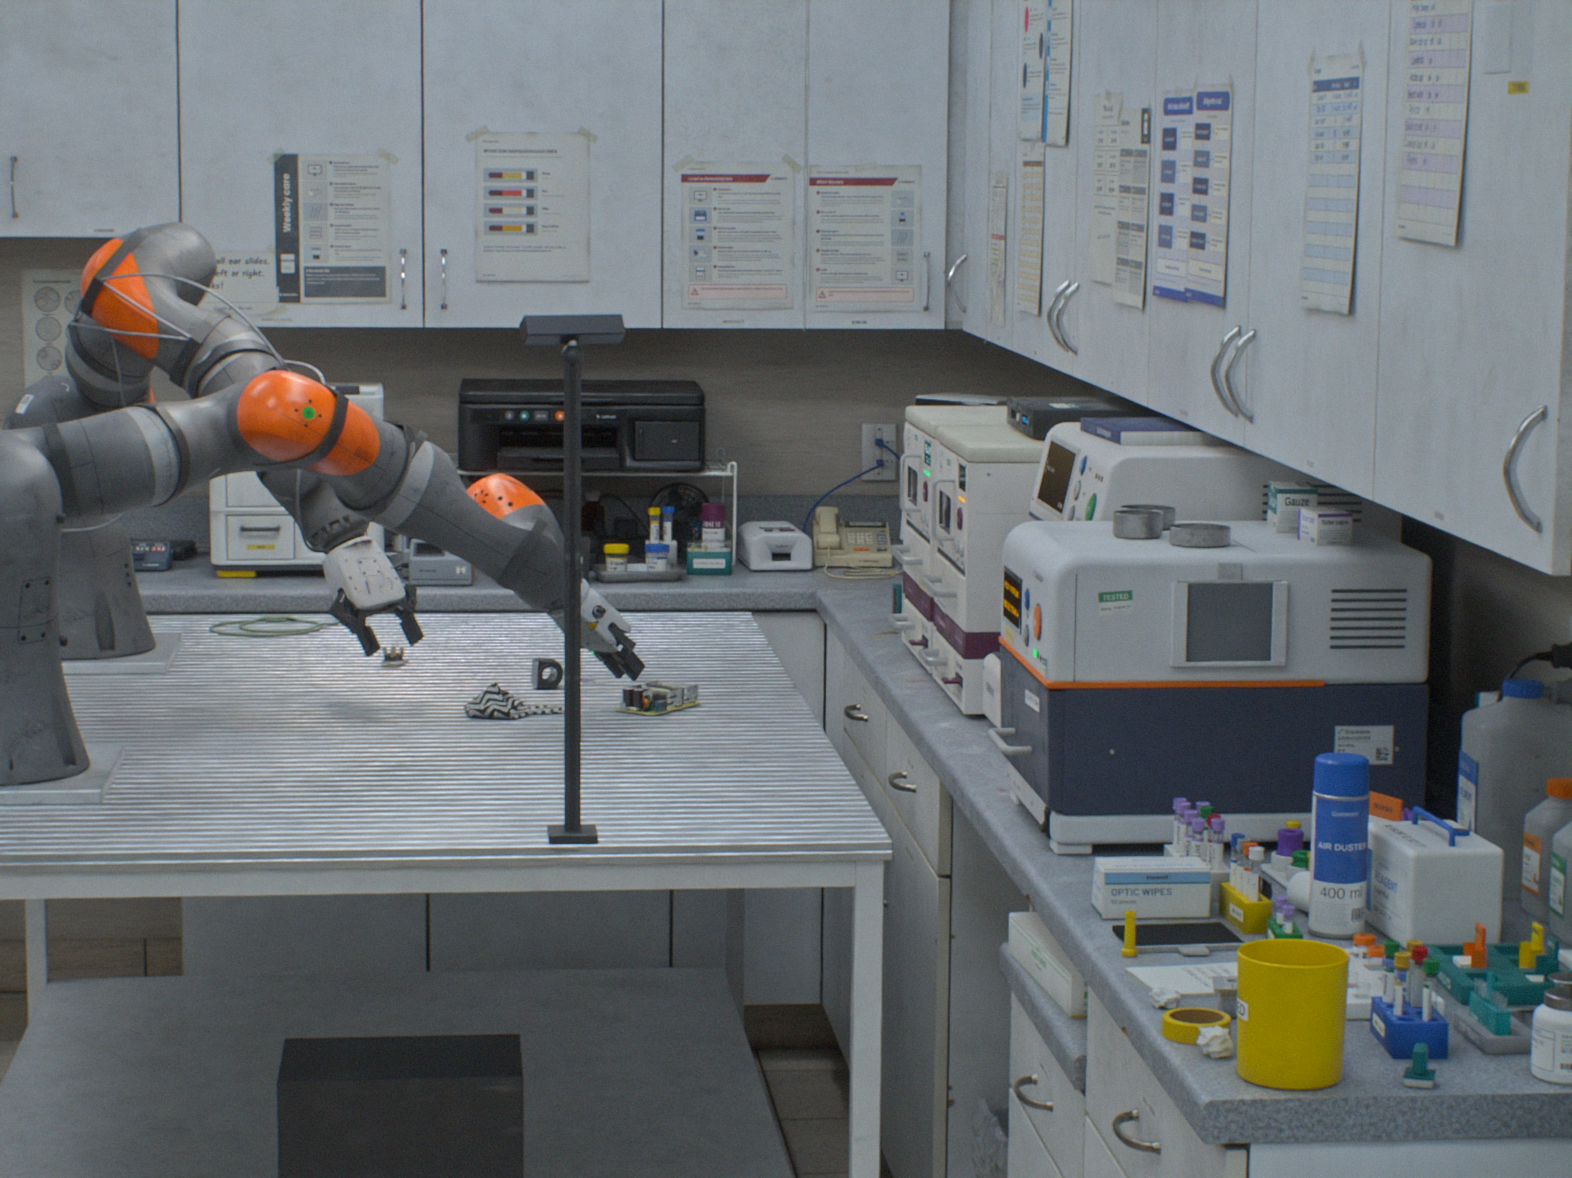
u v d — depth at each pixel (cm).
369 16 603.6
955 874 460.1
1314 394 364.1
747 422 654.3
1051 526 401.1
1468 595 413.8
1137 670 376.1
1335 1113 285.8
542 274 613.2
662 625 566.6
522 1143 428.1
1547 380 285.9
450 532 452.4
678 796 422.4
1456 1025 307.0
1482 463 304.2
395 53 605.0
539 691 499.7
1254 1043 288.2
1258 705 378.2
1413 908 335.0
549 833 394.3
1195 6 422.2
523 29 606.7
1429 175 319.3
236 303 608.5
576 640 392.4
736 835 399.6
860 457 657.6
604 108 610.3
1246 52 394.9
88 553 514.7
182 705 484.4
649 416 614.0
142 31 599.8
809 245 617.7
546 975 584.4
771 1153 484.6
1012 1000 397.6
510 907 601.4
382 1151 426.2
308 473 470.7
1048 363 529.4
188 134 603.3
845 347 654.1
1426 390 321.8
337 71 604.4
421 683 505.3
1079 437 439.5
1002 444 462.8
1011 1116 398.7
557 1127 496.1
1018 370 658.3
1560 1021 289.1
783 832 401.6
